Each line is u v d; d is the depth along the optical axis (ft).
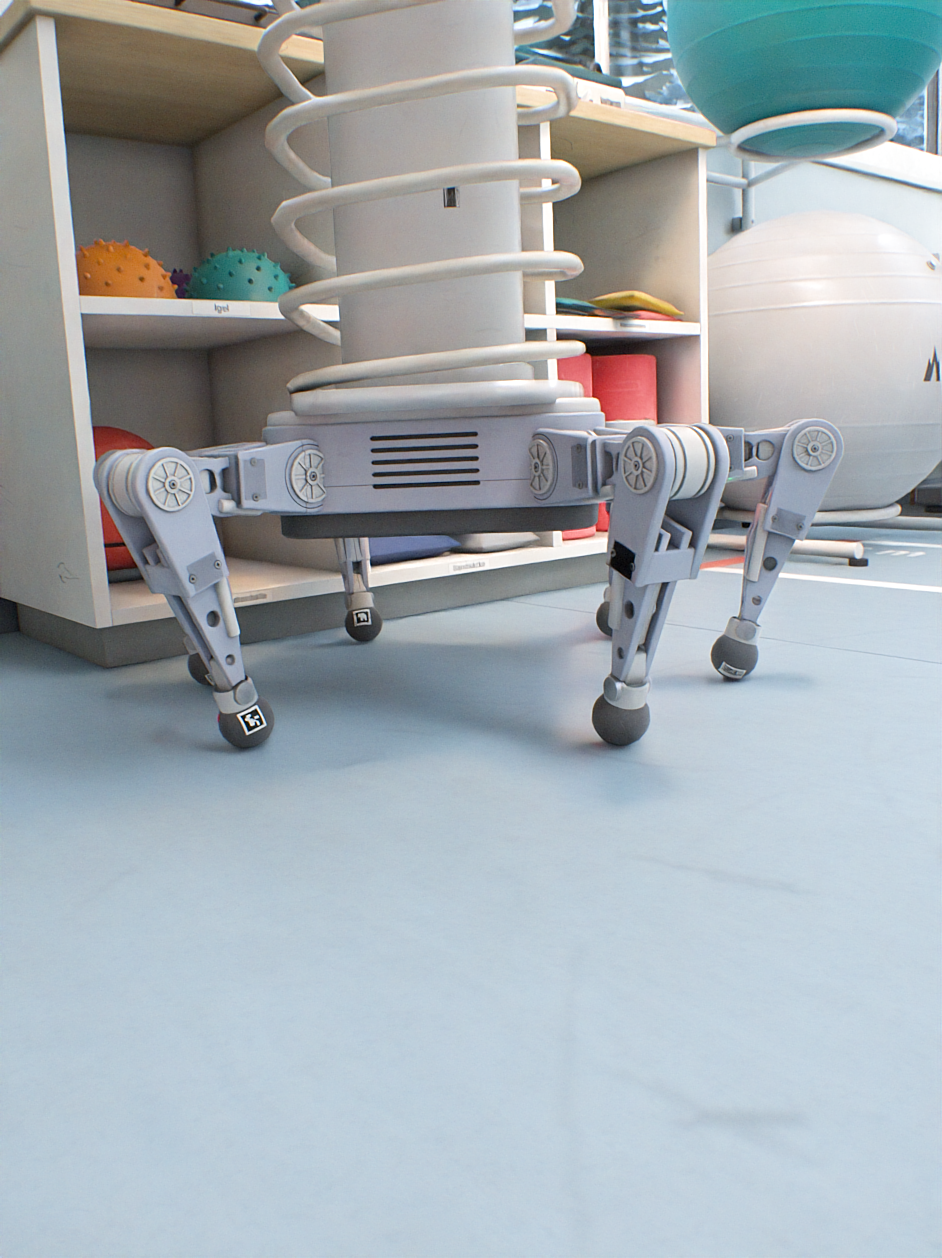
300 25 2.660
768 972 1.621
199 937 1.822
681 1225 1.108
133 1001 1.616
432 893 1.961
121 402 5.214
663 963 1.666
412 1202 1.162
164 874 2.098
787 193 8.454
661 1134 1.258
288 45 4.072
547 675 3.659
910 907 1.811
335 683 3.680
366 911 1.898
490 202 2.833
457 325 2.882
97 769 2.807
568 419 2.819
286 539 5.101
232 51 3.988
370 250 2.876
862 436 6.090
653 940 1.742
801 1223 1.101
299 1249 1.098
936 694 3.181
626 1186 1.172
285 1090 1.378
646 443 2.386
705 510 2.492
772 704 3.156
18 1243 1.116
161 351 5.312
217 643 2.782
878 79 6.034
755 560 3.341
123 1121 1.323
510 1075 1.391
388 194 2.697
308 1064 1.434
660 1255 1.068
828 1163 1.191
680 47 6.450
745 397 6.194
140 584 4.650
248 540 5.412
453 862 2.100
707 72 6.333
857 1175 1.168
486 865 2.078
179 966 1.722
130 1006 1.602
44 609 4.399
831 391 5.986
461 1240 1.102
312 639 4.507
